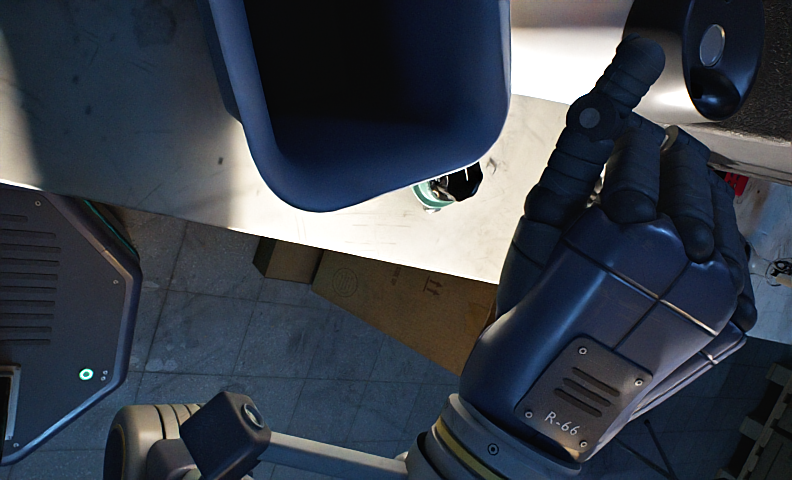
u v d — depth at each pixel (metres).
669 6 0.237
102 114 0.304
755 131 0.361
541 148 0.485
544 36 0.297
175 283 1.173
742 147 0.420
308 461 0.204
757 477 3.026
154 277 1.146
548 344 0.188
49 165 0.299
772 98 0.356
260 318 1.305
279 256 1.176
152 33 0.303
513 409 0.195
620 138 0.198
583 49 0.275
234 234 1.203
